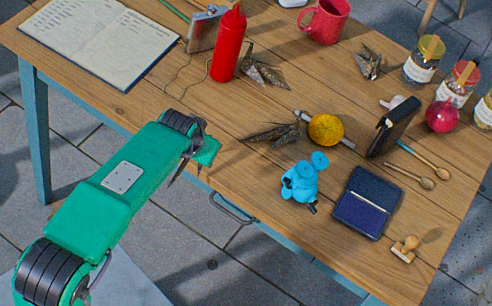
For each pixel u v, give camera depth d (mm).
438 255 1294
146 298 1337
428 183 1394
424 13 2954
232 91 1445
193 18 1400
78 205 783
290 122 1424
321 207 1310
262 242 2104
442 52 1467
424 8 2977
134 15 1515
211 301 1953
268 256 2078
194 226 2092
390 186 1371
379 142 1350
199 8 1584
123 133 1472
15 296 762
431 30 2890
